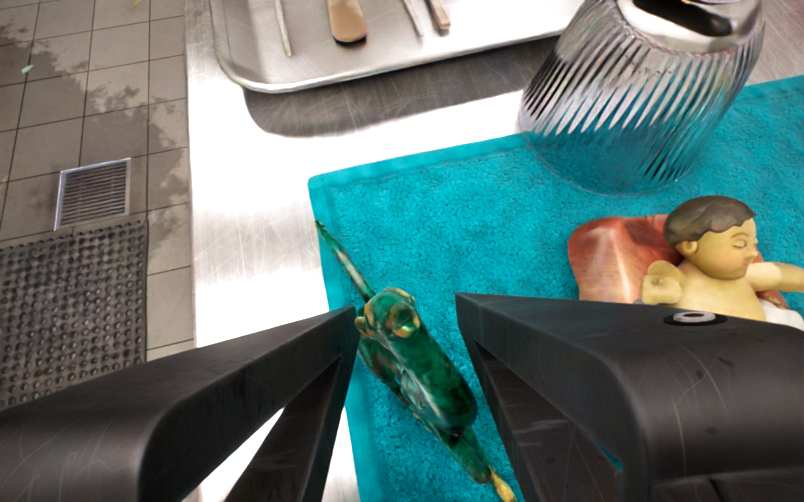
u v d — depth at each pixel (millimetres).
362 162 191
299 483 69
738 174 182
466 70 214
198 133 198
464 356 151
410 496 133
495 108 203
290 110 204
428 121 200
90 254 1094
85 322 1020
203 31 226
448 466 137
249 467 73
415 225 173
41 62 1378
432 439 140
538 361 54
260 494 68
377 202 177
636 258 142
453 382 83
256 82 185
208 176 188
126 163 1219
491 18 228
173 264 1081
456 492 134
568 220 173
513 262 166
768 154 186
